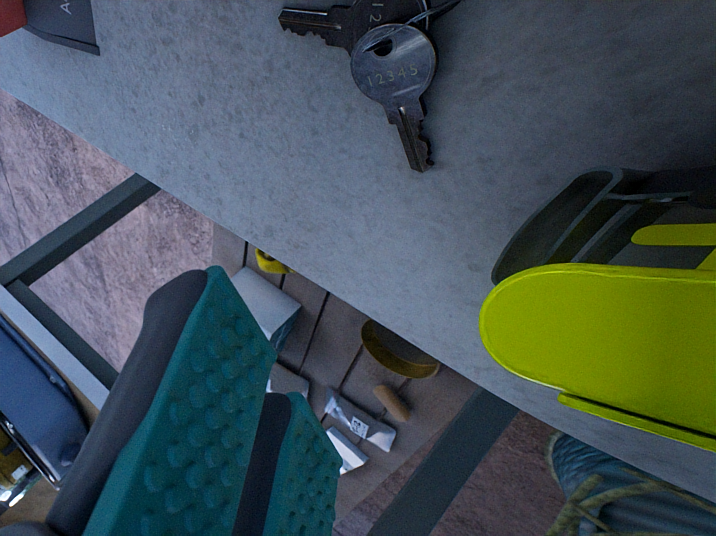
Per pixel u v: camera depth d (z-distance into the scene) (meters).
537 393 0.181
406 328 0.209
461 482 0.544
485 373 0.191
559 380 0.103
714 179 0.110
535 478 1.250
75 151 2.055
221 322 0.070
